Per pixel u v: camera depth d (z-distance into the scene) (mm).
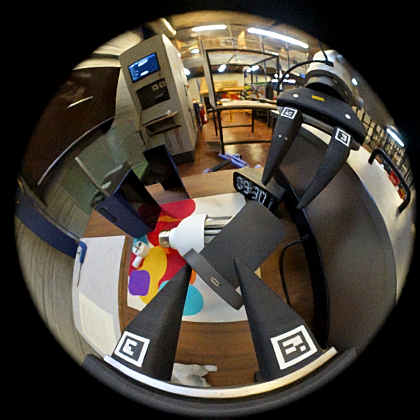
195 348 129
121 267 237
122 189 181
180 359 109
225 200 314
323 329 72
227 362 102
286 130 80
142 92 718
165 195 365
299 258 204
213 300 189
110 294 185
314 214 165
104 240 285
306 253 192
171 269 233
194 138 1731
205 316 172
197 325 163
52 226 209
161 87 743
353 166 60
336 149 50
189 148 1573
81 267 230
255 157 1660
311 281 161
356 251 65
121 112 931
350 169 62
